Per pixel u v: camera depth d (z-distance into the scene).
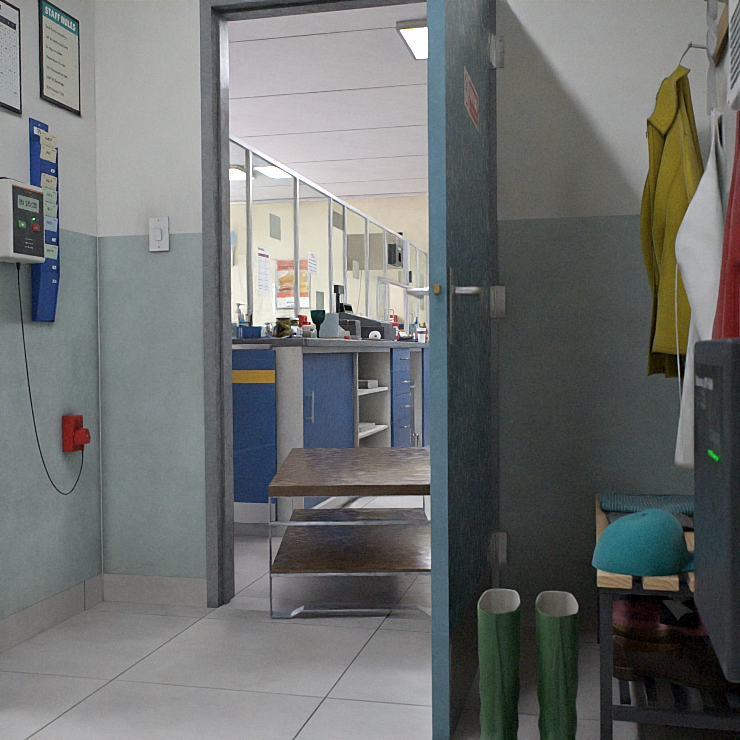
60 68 3.055
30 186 2.732
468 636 2.365
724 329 1.896
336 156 9.140
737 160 1.931
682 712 1.867
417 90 6.844
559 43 2.910
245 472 4.420
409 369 7.512
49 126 3.011
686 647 2.011
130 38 3.253
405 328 9.897
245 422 4.414
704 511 1.530
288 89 6.789
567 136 2.910
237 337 4.516
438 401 2.045
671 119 2.572
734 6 1.558
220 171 3.231
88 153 3.245
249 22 5.401
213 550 3.218
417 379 7.498
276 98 7.028
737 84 1.529
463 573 2.286
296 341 4.392
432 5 2.028
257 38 5.678
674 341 2.519
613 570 1.850
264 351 4.383
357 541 3.530
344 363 5.253
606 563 1.865
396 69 6.329
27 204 2.715
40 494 2.955
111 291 3.293
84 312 3.216
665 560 1.823
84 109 3.220
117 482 3.305
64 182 3.096
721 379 1.323
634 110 2.861
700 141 2.818
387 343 6.120
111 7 3.268
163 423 3.258
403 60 6.134
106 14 3.273
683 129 2.519
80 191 3.193
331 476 3.285
